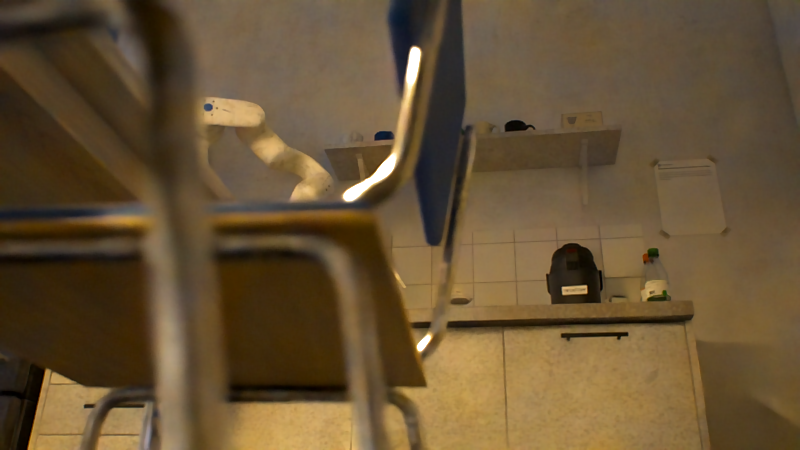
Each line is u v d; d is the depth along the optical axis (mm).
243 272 532
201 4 3467
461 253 2705
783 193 2600
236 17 3395
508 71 3015
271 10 3376
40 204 1068
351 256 448
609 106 2866
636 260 2582
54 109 770
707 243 2571
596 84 2918
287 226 462
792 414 2295
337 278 443
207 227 226
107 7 261
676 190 2668
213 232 471
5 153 939
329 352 715
